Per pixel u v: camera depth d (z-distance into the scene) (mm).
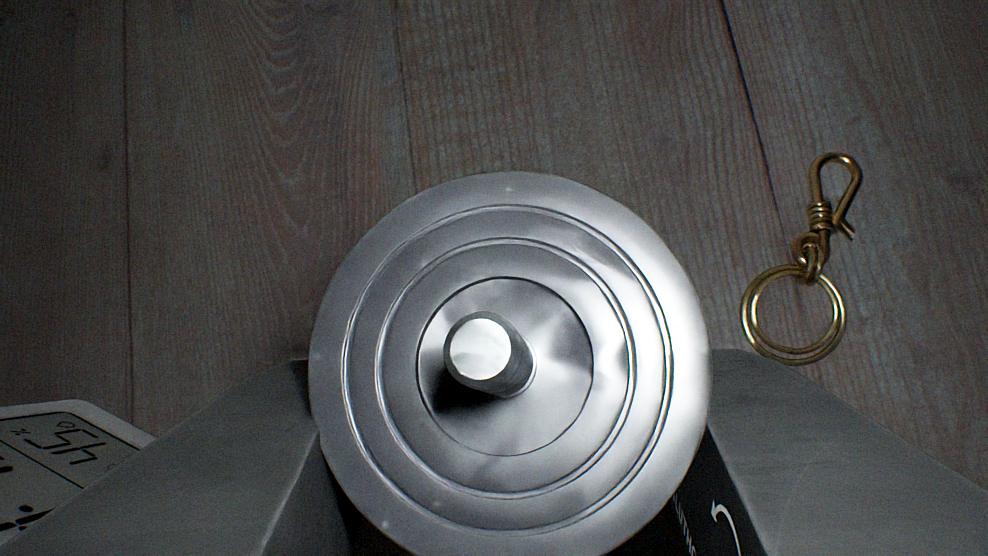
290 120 366
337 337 95
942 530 69
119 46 395
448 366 73
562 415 91
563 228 94
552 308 93
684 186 325
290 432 92
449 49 360
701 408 87
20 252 375
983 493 74
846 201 304
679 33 342
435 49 361
